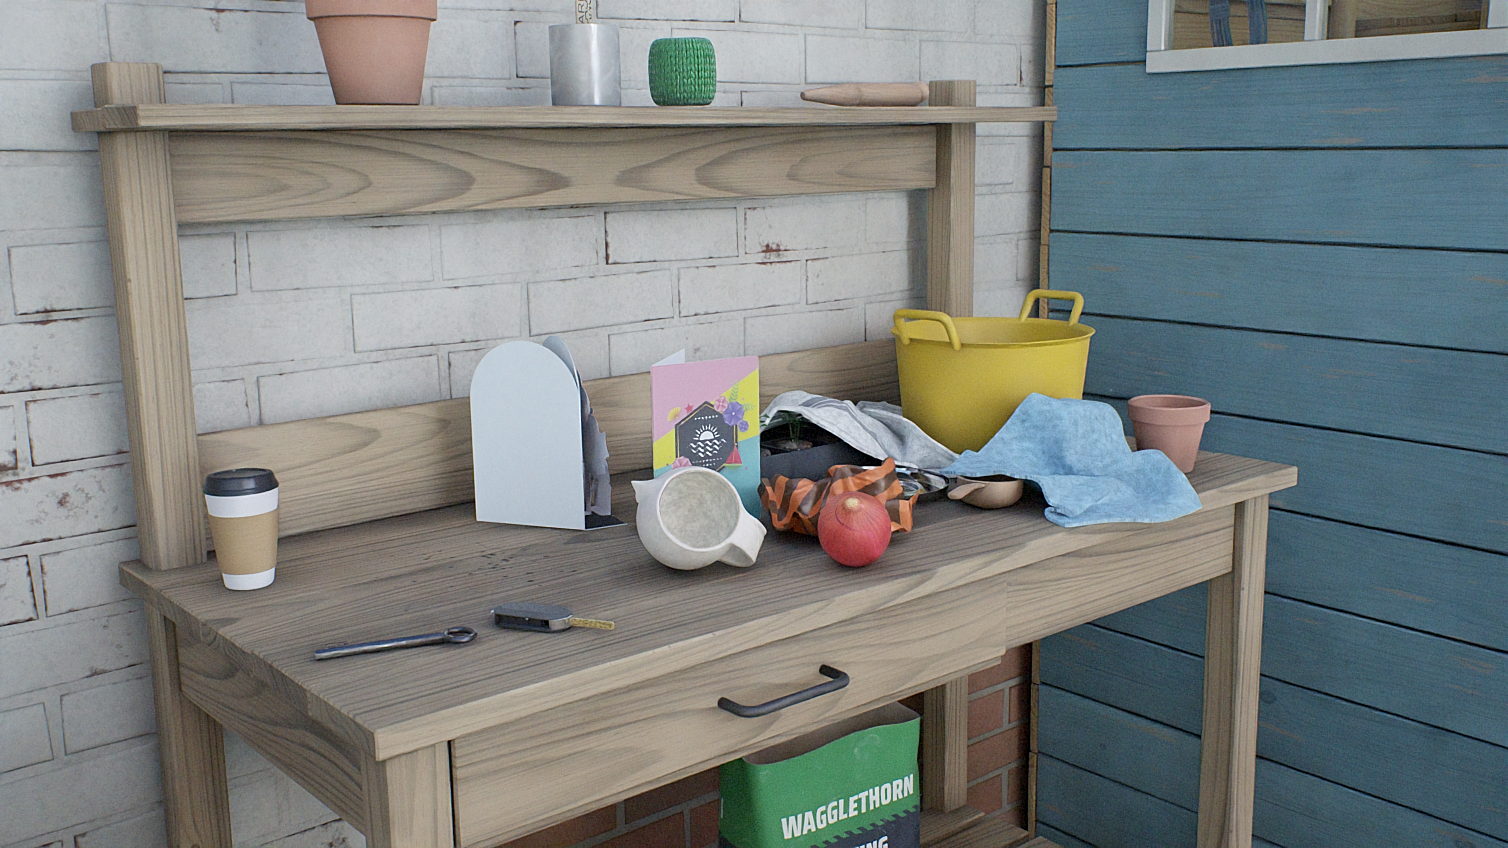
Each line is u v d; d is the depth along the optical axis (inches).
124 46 56.20
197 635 51.16
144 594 55.32
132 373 55.15
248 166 57.46
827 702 53.73
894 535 59.77
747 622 49.15
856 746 65.70
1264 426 80.79
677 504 56.56
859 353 80.36
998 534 59.50
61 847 58.92
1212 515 69.44
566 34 61.21
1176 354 84.47
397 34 54.56
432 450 64.26
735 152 72.96
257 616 50.71
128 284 54.13
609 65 61.83
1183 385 84.36
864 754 66.08
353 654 46.46
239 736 52.90
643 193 69.71
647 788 49.26
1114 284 87.09
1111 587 64.96
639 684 47.91
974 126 82.18
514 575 55.01
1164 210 83.79
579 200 67.46
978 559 56.33
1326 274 76.84
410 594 52.91
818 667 53.18
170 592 53.51
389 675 44.77
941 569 55.04
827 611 51.39
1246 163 79.49
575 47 61.21
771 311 79.26
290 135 58.36
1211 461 72.08
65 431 56.76
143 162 53.80
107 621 58.84
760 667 51.31
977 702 95.19
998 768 97.61
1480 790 74.38
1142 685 89.50
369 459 62.39
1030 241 92.22
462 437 65.13
